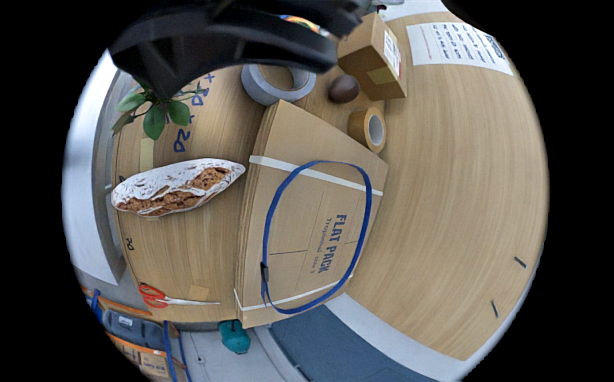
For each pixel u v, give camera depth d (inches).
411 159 13.10
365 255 16.50
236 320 46.07
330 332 19.38
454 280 7.29
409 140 13.25
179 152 5.89
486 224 5.81
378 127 13.15
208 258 7.98
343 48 8.74
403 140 13.86
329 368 16.23
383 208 15.53
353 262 14.00
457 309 5.60
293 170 7.73
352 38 7.94
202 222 7.45
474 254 6.29
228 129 7.22
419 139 12.26
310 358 21.33
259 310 8.74
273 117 6.56
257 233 7.44
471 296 4.92
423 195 11.84
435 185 10.83
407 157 13.49
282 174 7.53
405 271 12.01
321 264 11.32
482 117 5.60
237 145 7.78
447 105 8.92
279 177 7.47
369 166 11.99
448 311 6.36
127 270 18.87
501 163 4.47
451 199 9.32
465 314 4.47
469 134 7.38
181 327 31.84
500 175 4.68
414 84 11.79
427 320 7.82
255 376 25.04
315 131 8.05
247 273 7.55
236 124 7.41
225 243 8.57
